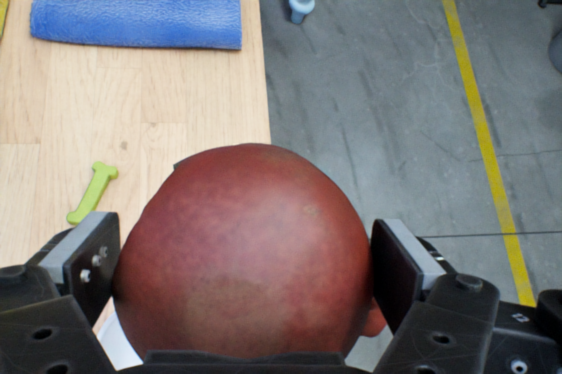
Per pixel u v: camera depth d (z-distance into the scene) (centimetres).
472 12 177.5
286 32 159.0
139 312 11.6
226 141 45.2
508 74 169.3
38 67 44.6
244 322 10.9
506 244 143.9
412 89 159.4
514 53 173.5
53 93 43.9
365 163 145.8
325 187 12.1
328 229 11.5
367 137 149.3
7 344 6.1
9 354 5.9
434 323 7.0
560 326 8.3
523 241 145.3
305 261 11.0
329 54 158.7
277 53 155.2
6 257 38.1
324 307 11.3
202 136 45.0
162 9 46.9
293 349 11.2
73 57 45.7
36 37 45.8
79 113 43.7
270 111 146.7
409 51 165.2
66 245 10.5
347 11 167.0
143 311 11.5
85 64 45.6
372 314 14.8
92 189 40.2
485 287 9.3
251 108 47.0
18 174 40.7
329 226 11.5
